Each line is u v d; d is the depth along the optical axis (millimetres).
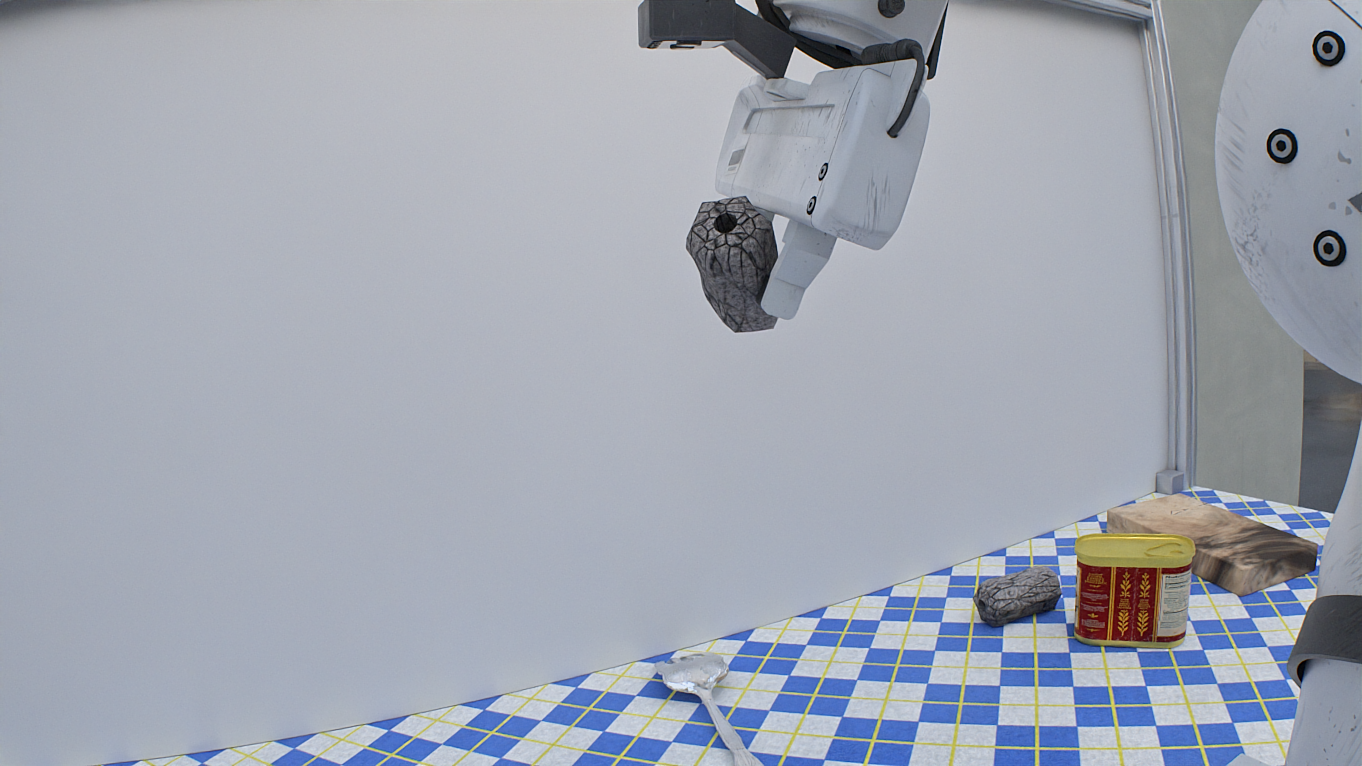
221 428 540
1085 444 898
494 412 623
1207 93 1091
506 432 628
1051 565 787
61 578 492
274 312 549
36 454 479
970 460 823
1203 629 589
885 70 323
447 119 587
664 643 699
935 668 614
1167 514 799
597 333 651
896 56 315
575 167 631
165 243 511
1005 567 802
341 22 546
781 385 723
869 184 314
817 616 746
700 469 698
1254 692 478
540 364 634
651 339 670
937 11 362
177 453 527
